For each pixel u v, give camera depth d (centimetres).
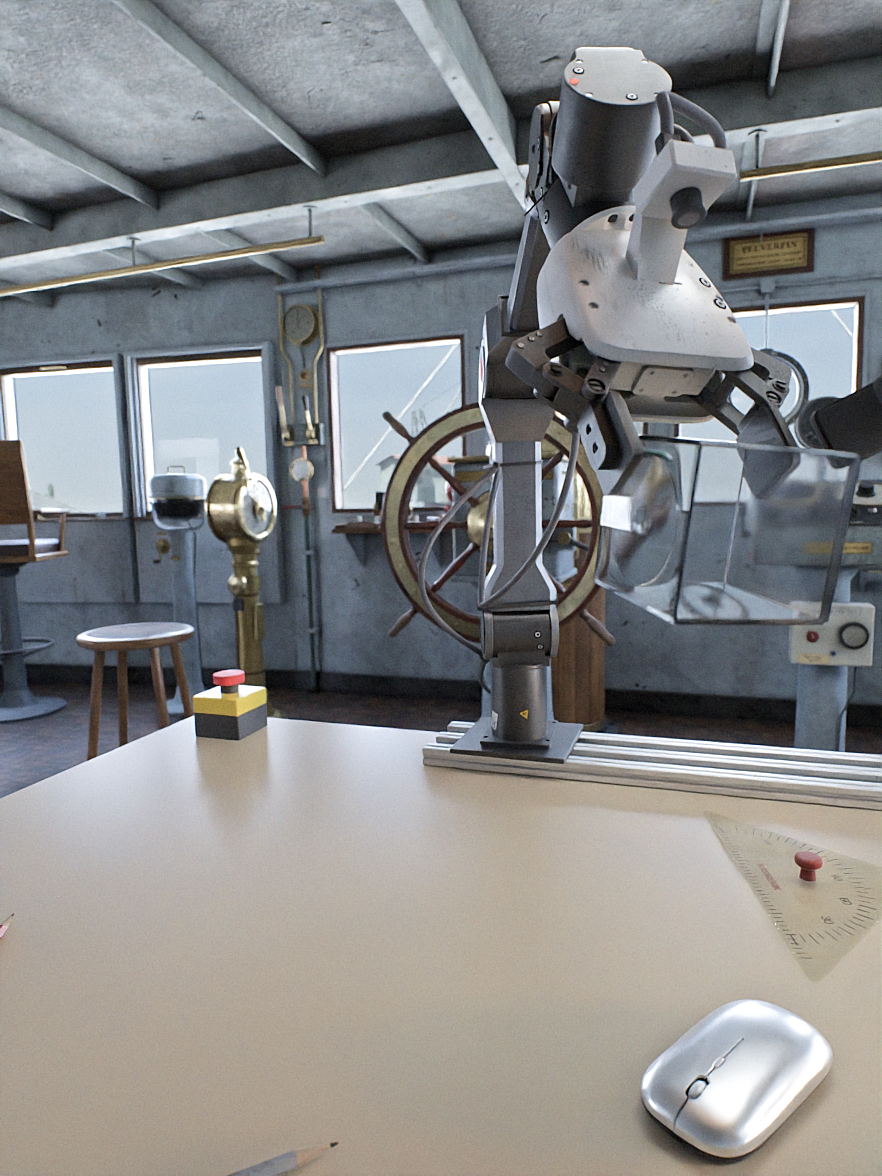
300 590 432.4
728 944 48.9
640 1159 32.9
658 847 62.9
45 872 60.7
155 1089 37.6
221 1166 33.0
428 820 69.4
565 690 322.0
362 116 245.9
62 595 455.1
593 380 35.7
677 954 48.0
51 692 442.8
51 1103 36.7
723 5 192.5
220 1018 42.9
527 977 46.1
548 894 55.8
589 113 38.5
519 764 80.6
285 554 432.2
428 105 240.0
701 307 39.3
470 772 81.5
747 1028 37.4
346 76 222.3
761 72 222.4
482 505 242.2
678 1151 33.3
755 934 49.9
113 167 277.5
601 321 36.9
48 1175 32.6
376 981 46.0
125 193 284.7
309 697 418.8
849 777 73.3
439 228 349.9
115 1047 40.6
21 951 49.7
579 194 42.5
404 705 397.9
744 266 334.4
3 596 390.2
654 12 195.1
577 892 56.0
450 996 44.4
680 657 366.5
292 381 417.7
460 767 82.6
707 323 38.7
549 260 41.5
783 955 47.5
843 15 196.8
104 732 360.8
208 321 423.7
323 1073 38.5
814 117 222.7
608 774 77.4
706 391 41.0
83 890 57.7
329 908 54.6
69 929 52.3
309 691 428.3
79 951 49.7
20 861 62.7
